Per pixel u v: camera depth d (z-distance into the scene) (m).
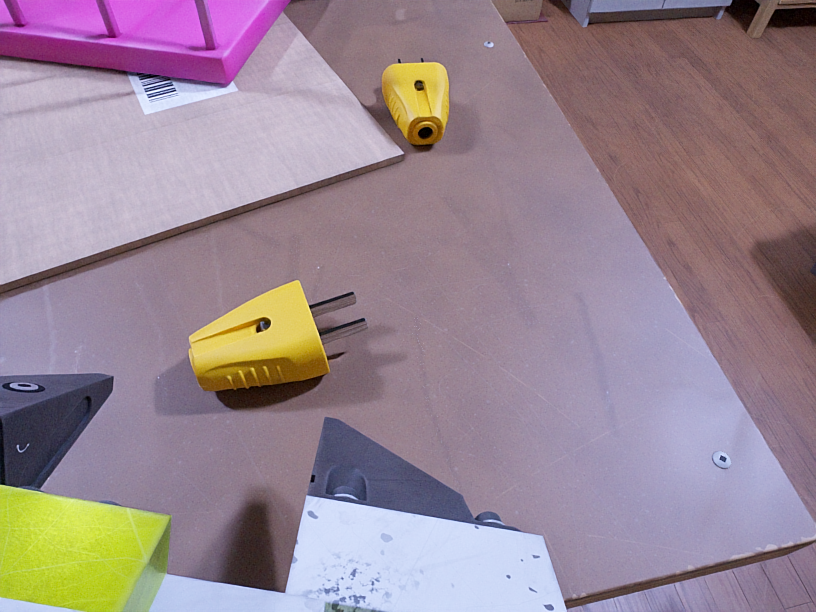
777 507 0.176
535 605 0.083
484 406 0.195
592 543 0.168
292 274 0.229
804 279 1.391
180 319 0.213
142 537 0.065
